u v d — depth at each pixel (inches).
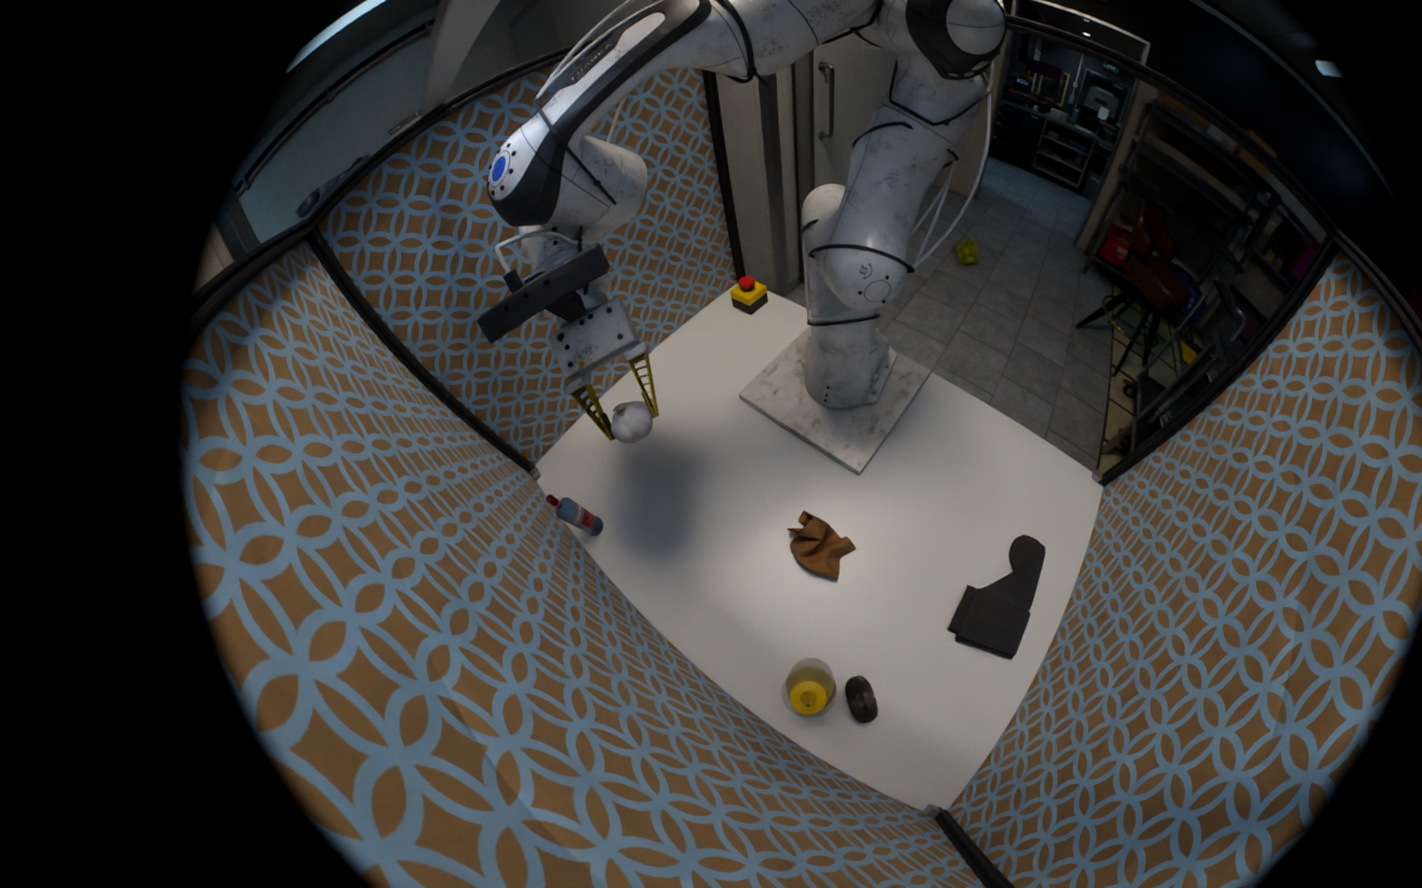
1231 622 6.33
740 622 21.22
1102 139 103.46
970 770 15.31
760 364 31.97
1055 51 143.48
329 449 3.92
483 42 33.25
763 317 35.14
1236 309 26.58
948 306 78.57
